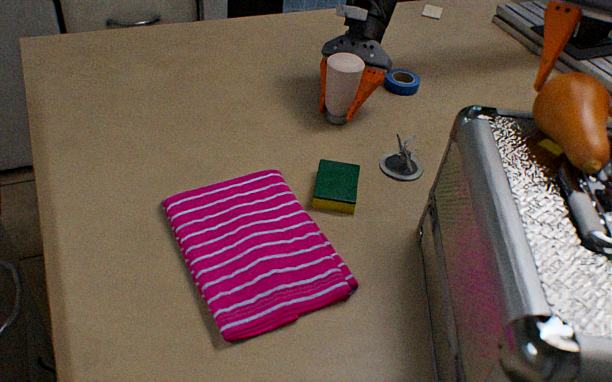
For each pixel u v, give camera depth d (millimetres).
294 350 564
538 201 472
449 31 1170
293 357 558
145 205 698
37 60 926
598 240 428
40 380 919
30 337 912
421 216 733
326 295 604
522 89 1015
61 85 878
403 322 604
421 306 622
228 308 572
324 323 592
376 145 841
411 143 854
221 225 658
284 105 898
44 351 1018
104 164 748
